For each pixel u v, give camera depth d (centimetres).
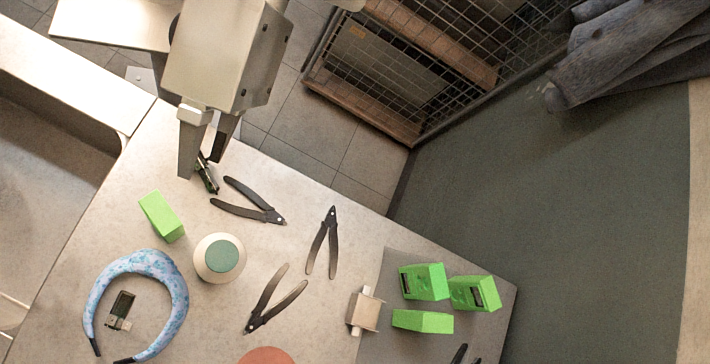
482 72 123.4
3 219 61.4
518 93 115.7
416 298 62.9
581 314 62.0
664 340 47.6
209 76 26.9
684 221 52.7
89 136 65.0
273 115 158.5
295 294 59.3
